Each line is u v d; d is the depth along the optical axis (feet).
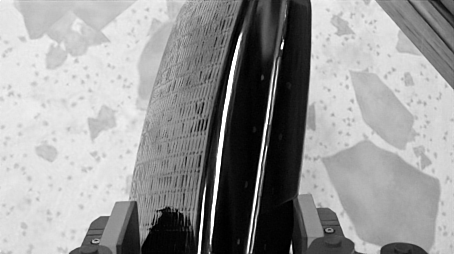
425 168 1.108
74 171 0.919
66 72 0.942
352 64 1.102
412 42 1.153
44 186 0.901
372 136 1.087
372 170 1.074
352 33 1.114
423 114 1.128
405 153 1.101
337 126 1.069
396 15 1.154
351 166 1.063
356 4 1.128
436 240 1.087
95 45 0.964
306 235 0.694
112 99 0.956
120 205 0.781
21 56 0.926
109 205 0.925
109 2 0.984
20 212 0.885
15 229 0.878
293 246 0.783
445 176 1.118
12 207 0.883
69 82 0.941
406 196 1.085
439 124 1.135
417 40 1.158
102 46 0.967
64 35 0.952
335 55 1.094
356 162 1.067
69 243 0.897
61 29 0.952
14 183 0.890
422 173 1.104
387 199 1.072
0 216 0.876
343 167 1.058
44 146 0.912
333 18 1.107
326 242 0.660
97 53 0.963
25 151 0.902
